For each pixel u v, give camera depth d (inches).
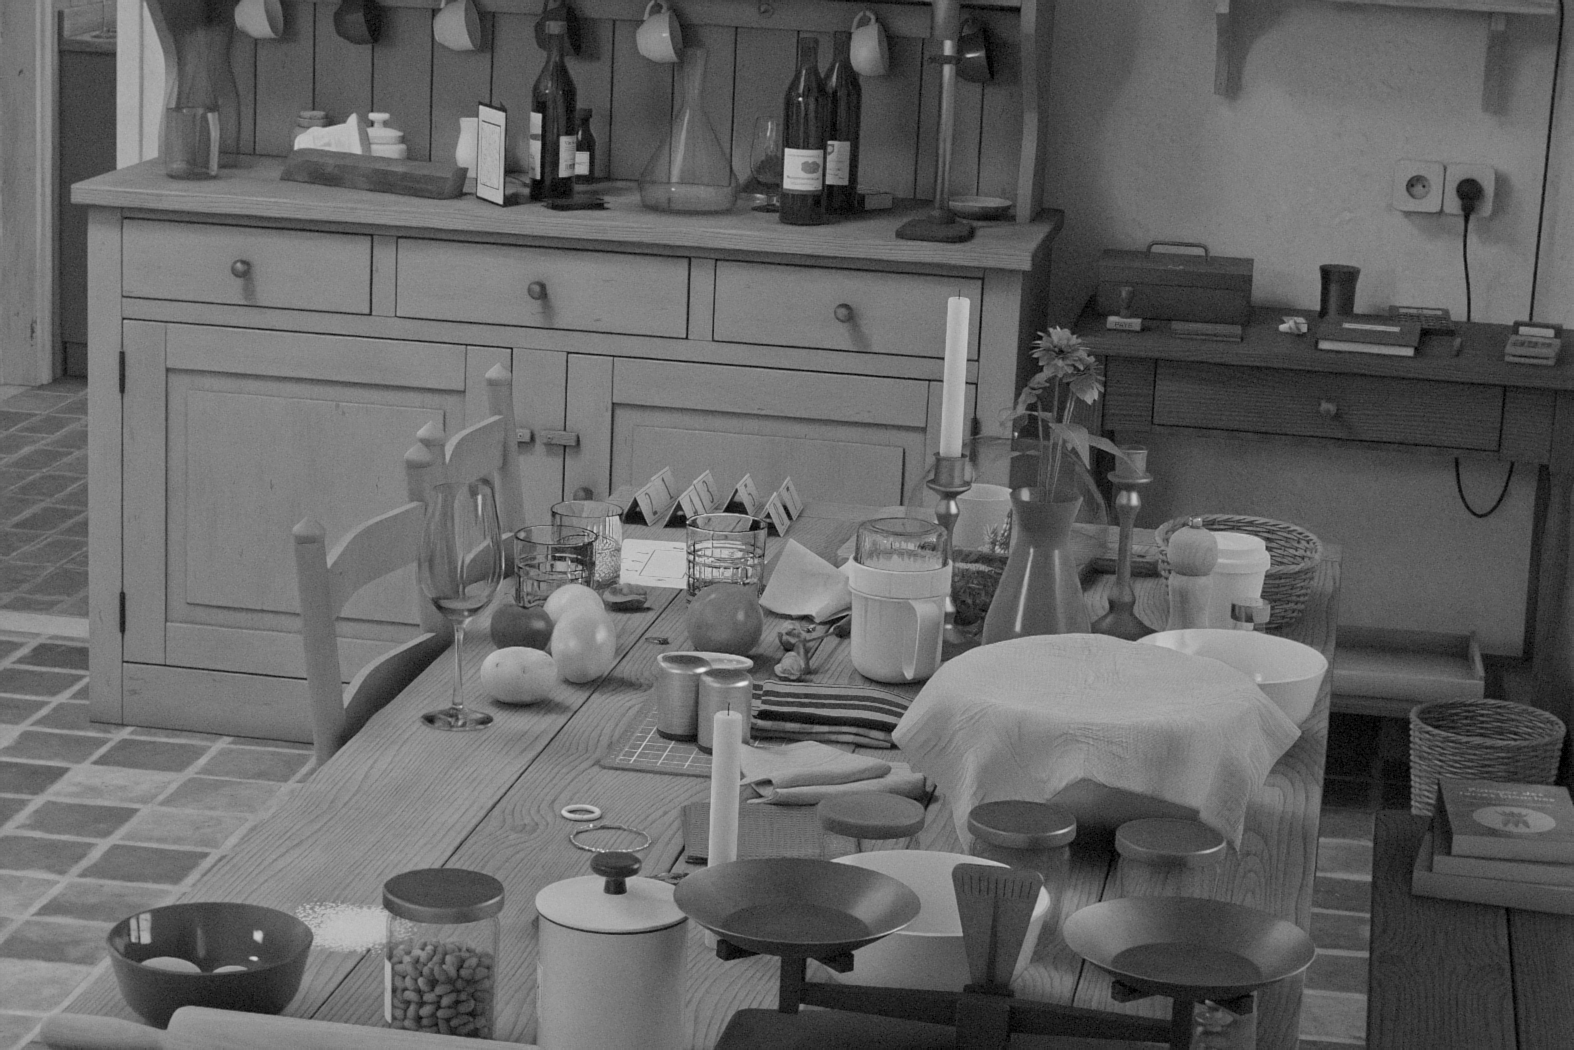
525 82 229.51
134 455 221.16
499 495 157.61
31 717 226.67
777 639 140.94
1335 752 231.13
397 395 217.37
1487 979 140.06
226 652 223.06
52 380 336.75
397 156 227.42
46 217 330.63
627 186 226.74
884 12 223.51
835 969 90.42
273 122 233.29
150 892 194.50
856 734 126.83
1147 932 92.57
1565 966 141.94
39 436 311.39
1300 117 222.43
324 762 127.36
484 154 216.52
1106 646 121.51
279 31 230.26
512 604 136.12
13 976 180.85
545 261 213.22
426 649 139.31
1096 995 102.82
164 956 98.80
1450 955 142.68
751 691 124.50
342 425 218.27
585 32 228.02
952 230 210.33
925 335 209.94
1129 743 111.58
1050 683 118.31
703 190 226.45
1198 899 93.49
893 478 212.55
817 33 225.24
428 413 217.06
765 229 210.47
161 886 195.78
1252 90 222.60
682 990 94.23
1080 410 211.52
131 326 219.23
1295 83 221.97
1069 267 227.35
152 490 221.48
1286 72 221.93
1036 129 218.08
